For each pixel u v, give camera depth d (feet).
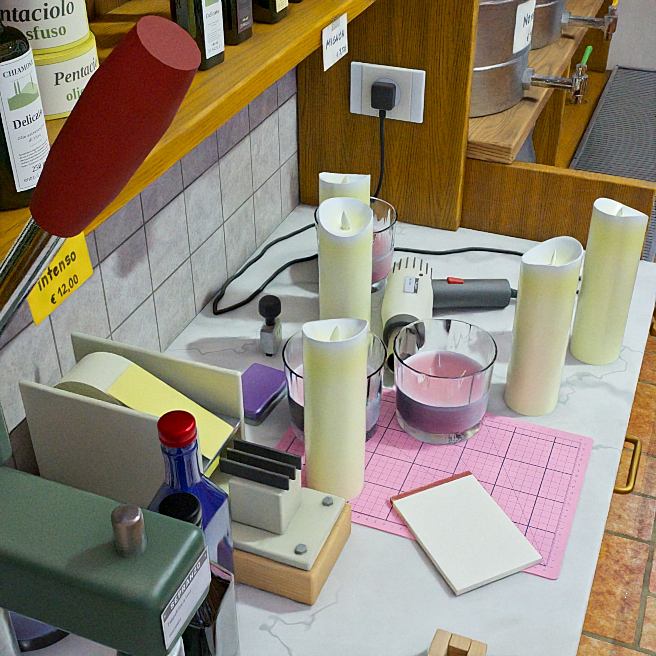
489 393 4.162
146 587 1.587
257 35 3.223
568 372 4.282
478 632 3.143
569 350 4.417
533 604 3.235
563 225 5.150
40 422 3.273
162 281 4.266
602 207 4.061
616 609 6.854
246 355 4.397
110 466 3.258
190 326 4.589
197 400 3.367
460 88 4.863
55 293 2.178
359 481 3.611
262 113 4.875
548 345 3.825
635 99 8.464
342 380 3.282
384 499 3.631
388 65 4.942
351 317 4.135
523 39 5.227
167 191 4.138
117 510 1.620
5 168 2.147
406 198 5.324
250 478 3.181
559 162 7.578
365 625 3.168
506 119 5.291
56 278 2.172
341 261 3.973
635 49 9.157
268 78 3.028
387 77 4.948
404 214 5.384
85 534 1.683
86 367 3.272
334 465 3.502
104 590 1.598
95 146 1.148
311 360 3.271
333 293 4.076
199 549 1.691
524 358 3.894
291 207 5.514
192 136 2.646
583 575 3.336
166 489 2.724
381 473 3.747
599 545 3.456
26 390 3.207
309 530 3.262
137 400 3.206
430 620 3.183
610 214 3.914
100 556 1.642
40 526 1.699
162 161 2.523
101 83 1.108
